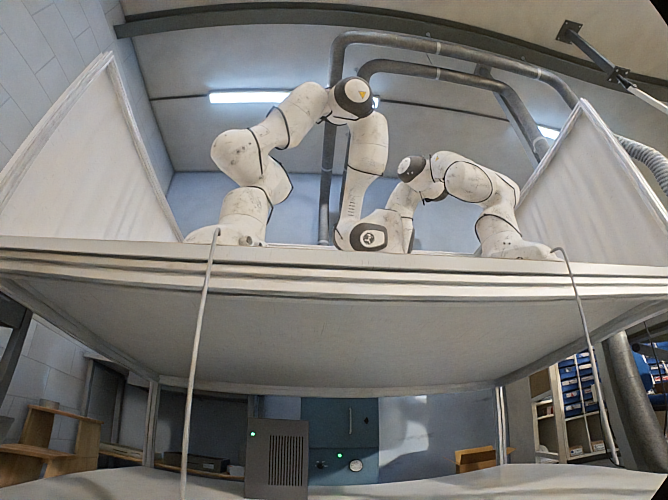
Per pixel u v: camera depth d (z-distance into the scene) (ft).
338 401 6.833
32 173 2.353
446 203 12.124
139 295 2.257
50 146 2.551
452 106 9.632
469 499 2.576
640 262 2.778
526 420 7.220
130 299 2.333
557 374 7.543
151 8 6.719
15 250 1.738
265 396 8.385
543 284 1.924
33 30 4.286
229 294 1.833
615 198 3.177
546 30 6.837
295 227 11.171
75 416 4.545
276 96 9.305
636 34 6.546
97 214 3.690
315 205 11.689
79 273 1.707
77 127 3.003
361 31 6.313
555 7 6.287
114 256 1.782
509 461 7.482
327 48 8.186
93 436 4.804
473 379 5.222
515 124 6.888
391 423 8.159
